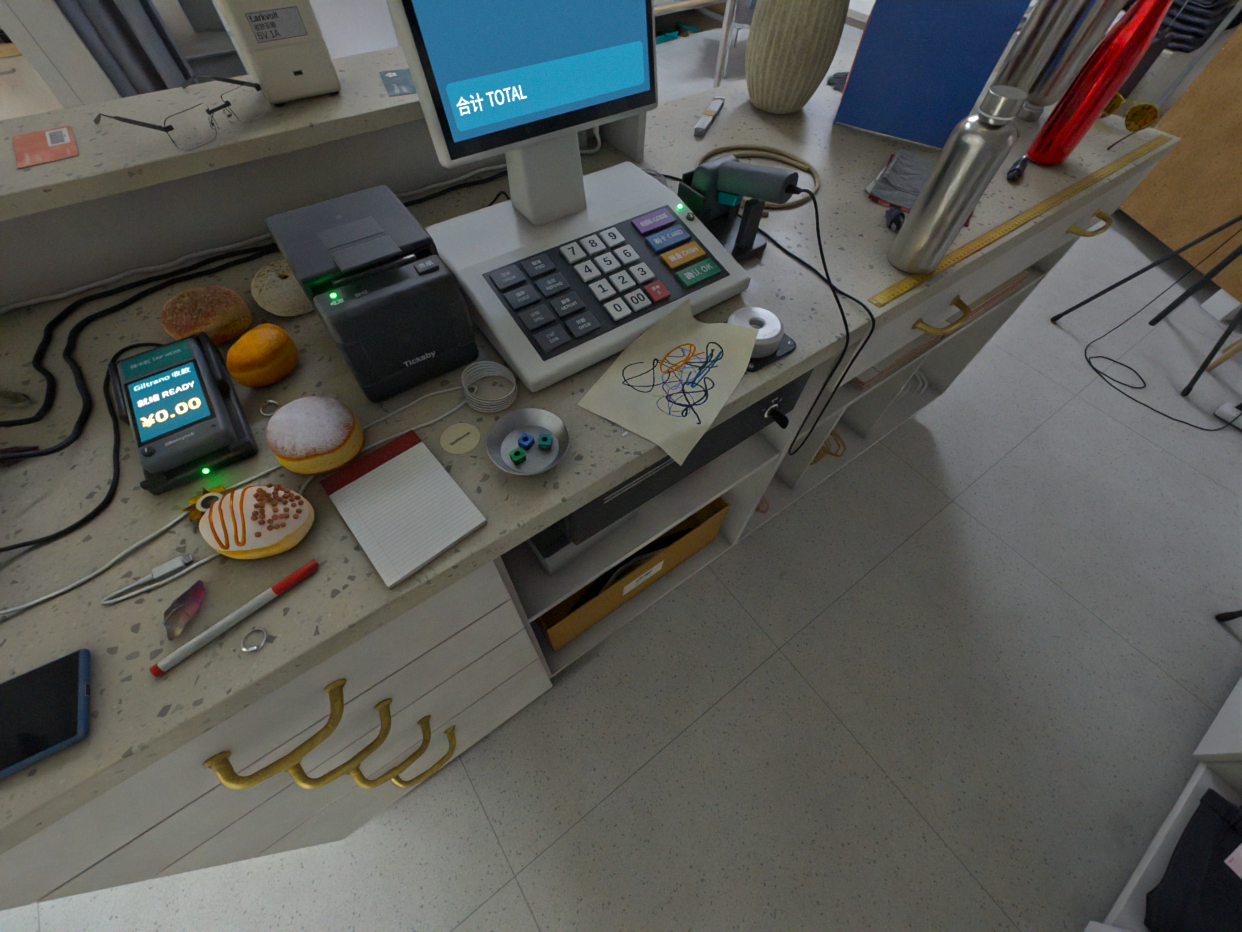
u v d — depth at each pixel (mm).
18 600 435
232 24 541
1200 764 1095
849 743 1181
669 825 1084
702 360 622
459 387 583
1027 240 871
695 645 1299
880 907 1017
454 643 607
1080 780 1152
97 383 576
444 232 650
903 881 1041
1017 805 1121
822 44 911
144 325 632
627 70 584
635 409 574
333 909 995
